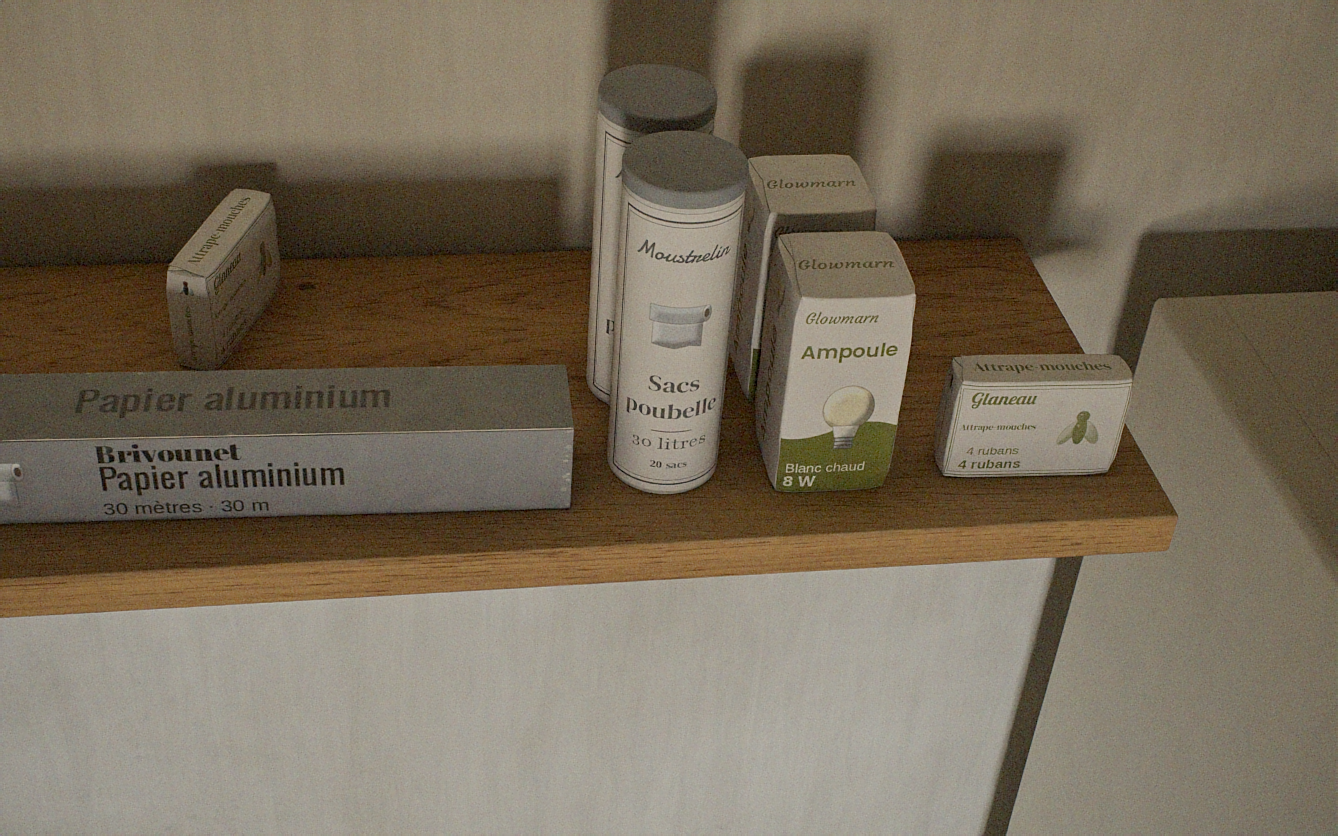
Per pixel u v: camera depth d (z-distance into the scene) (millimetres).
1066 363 869
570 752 1309
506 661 1241
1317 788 873
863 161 1032
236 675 1212
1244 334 1007
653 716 1298
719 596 1233
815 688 1305
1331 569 854
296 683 1225
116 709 1215
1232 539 950
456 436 817
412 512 842
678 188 763
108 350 932
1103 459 890
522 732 1288
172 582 807
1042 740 1241
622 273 805
